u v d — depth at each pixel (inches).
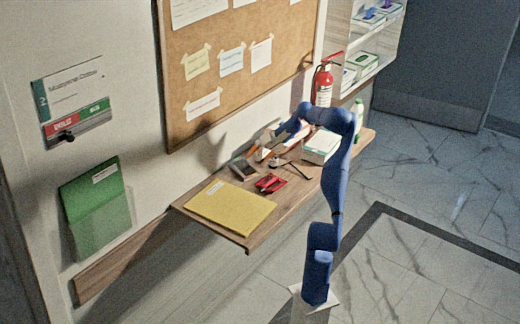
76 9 56.05
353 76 116.23
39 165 59.76
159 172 78.72
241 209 83.10
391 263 126.70
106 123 65.94
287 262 125.39
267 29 87.90
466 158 166.59
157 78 70.60
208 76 79.25
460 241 134.30
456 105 176.28
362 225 137.69
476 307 116.64
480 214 143.69
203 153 86.61
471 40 163.25
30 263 64.16
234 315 111.81
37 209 61.23
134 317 87.88
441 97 177.01
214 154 89.52
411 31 169.45
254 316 111.83
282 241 129.91
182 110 77.12
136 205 77.12
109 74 63.31
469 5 158.13
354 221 138.87
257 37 86.31
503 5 154.30
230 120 89.67
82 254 69.47
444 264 127.23
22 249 62.28
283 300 115.78
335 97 112.17
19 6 50.63
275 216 82.55
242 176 89.74
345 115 69.65
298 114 81.80
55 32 54.99
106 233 72.00
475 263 128.00
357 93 133.44
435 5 162.17
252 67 88.39
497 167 163.16
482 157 167.50
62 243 67.46
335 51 106.88
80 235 68.17
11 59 52.02
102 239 71.71
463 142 174.56
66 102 59.28
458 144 173.37
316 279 67.58
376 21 113.36
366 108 145.20
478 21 159.47
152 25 66.16
